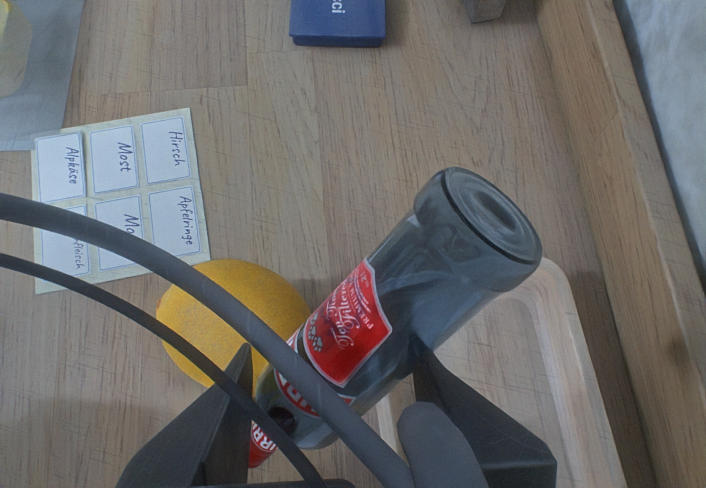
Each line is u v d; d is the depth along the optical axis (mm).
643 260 336
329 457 346
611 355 370
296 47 449
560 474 337
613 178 363
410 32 456
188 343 153
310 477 132
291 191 407
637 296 346
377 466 130
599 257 389
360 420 140
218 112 428
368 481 342
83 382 360
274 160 415
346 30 436
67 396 356
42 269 151
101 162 410
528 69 445
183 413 169
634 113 350
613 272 372
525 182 412
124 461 344
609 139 364
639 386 351
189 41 450
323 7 443
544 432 345
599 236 386
